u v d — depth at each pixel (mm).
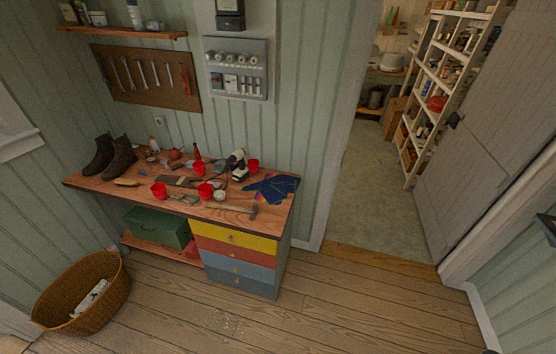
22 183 1288
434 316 1673
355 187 2817
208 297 1739
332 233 2249
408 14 3624
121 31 1146
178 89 1433
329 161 1446
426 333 1585
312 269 1942
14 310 1353
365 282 1863
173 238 1765
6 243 1271
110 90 1592
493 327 1528
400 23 3613
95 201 1628
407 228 2322
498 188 1437
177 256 1804
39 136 1310
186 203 1320
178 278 1850
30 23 1192
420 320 1650
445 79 2428
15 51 1159
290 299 1742
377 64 4154
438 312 1695
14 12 1131
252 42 1115
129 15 1252
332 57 1101
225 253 1436
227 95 1327
